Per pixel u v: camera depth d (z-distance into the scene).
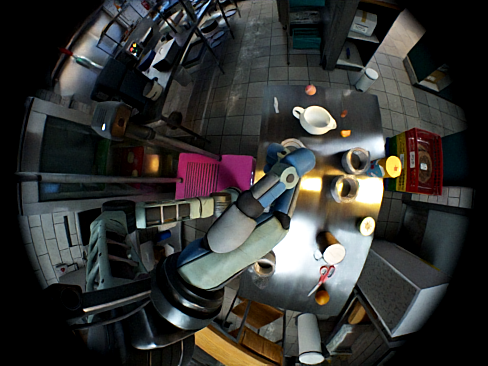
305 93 0.451
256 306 0.878
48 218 0.357
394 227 0.853
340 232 0.390
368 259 0.745
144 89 0.730
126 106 0.200
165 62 0.747
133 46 1.171
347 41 0.931
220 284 0.059
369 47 0.687
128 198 0.699
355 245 0.363
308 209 0.439
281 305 0.438
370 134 0.360
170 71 0.778
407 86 0.749
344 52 0.965
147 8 1.487
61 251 0.411
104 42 1.186
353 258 0.360
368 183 0.362
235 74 1.579
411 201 0.709
